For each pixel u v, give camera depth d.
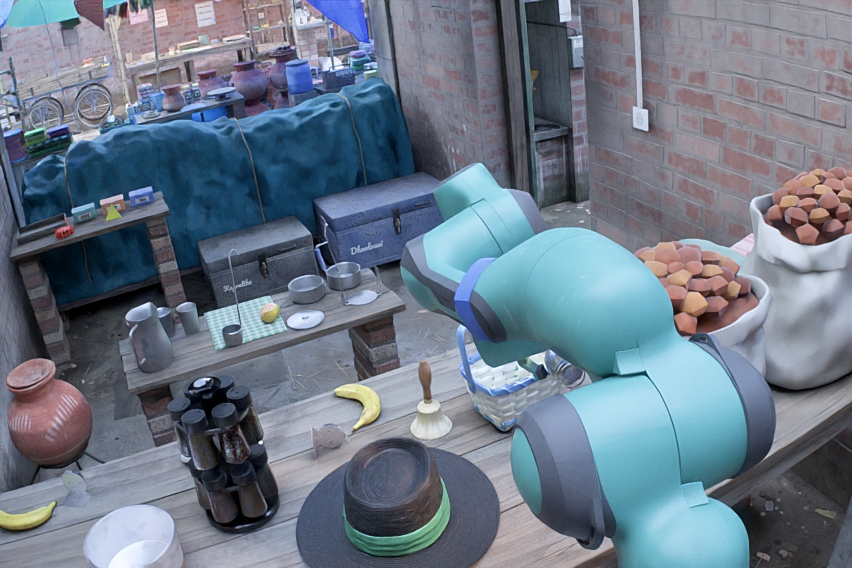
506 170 4.295
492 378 1.510
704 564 0.464
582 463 0.502
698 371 0.539
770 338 1.393
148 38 11.423
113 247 4.234
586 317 0.554
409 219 4.425
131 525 1.212
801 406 1.353
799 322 1.319
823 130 2.014
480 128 4.138
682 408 0.516
